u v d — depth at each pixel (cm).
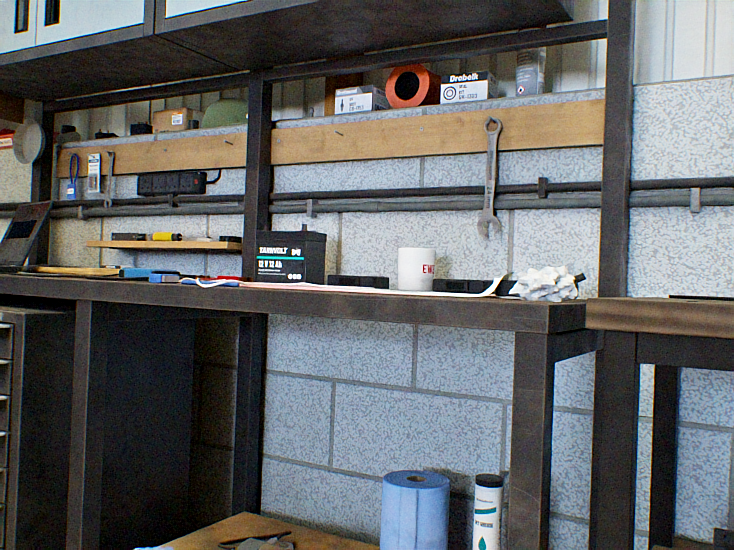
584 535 144.2
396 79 173.7
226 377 194.1
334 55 168.5
